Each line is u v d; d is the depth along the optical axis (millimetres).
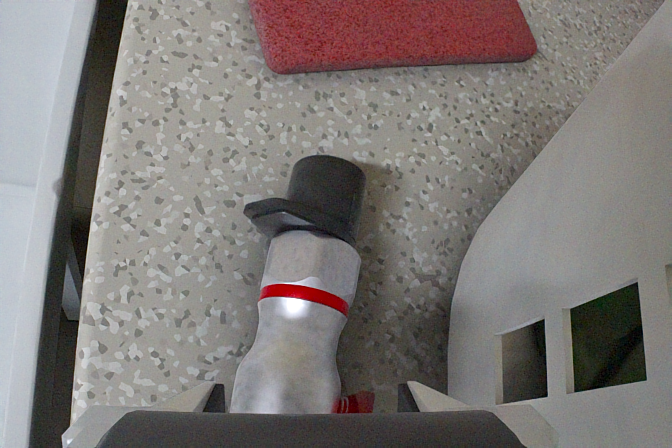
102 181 185
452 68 250
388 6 236
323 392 160
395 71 238
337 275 173
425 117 237
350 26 225
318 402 159
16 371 177
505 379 211
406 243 217
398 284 211
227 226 195
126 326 174
